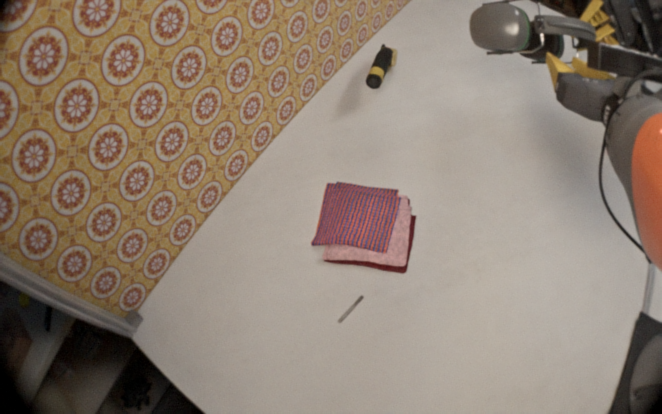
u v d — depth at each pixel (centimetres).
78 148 39.4
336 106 91.3
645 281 56.3
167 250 67.1
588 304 56.9
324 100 92.9
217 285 66.9
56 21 27.5
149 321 62.7
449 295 62.6
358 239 65.5
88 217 45.3
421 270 65.9
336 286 65.6
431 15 115.5
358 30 98.5
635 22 40.4
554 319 56.7
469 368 54.4
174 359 58.2
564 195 71.7
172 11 43.9
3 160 27.6
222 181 75.4
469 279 63.9
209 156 68.0
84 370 78.0
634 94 26.3
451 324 59.5
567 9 164.2
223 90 63.1
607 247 63.0
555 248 65.0
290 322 62.2
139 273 61.2
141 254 60.1
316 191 77.5
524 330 56.7
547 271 62.5
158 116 51.7
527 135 82.1
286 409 52.9
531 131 82.8
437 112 87.9
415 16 115.2
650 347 43.6
